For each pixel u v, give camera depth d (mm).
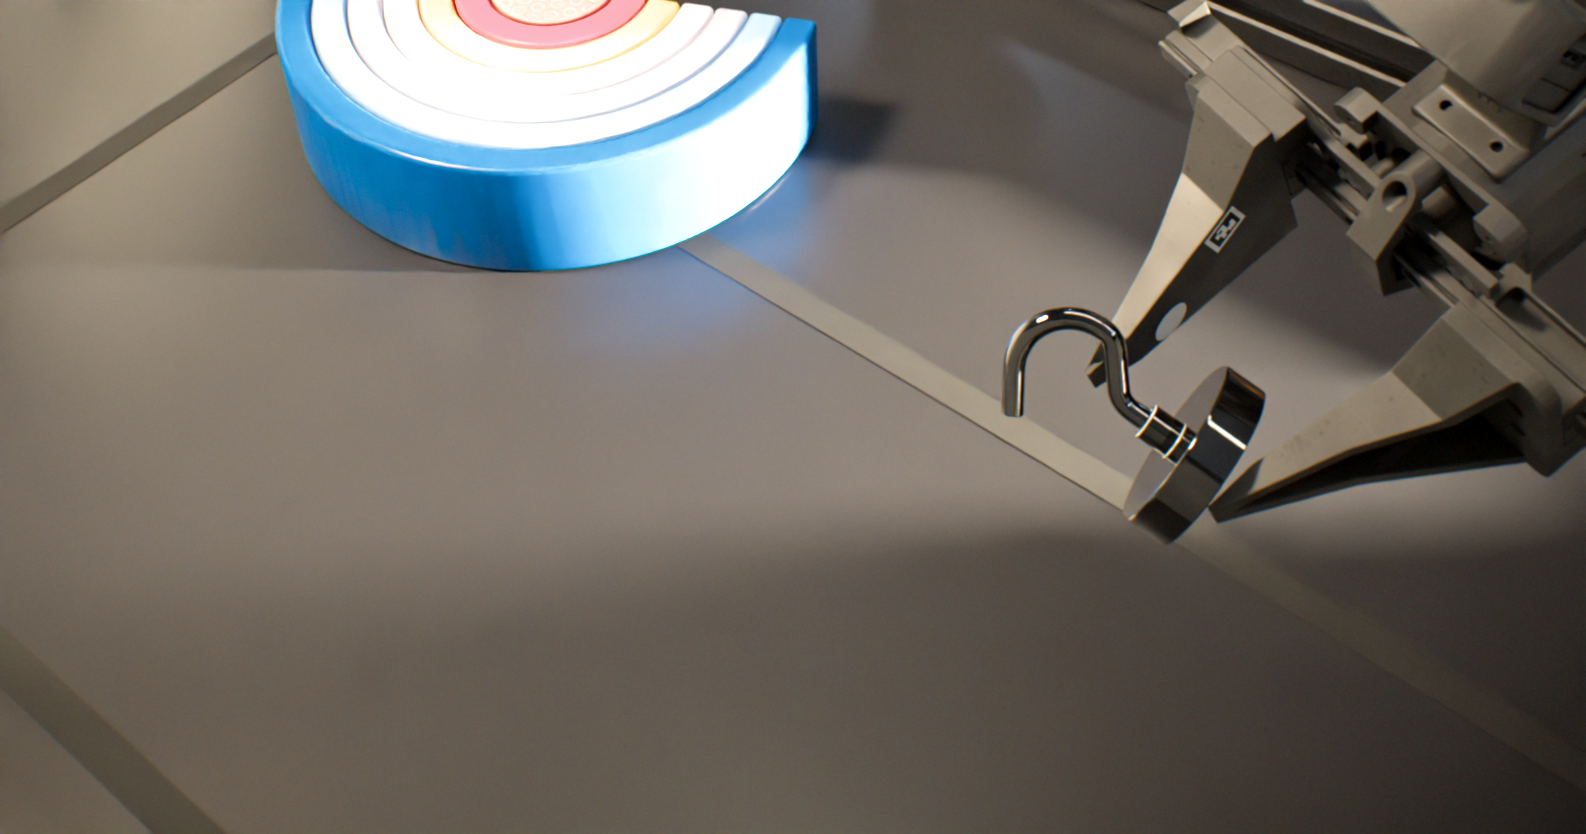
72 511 724
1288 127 517
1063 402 743
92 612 691
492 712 654
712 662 665
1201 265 529
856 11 926
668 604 682
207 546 709
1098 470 719
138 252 822
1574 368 488
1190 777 630
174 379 768
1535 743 637
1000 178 836
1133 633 668
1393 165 517
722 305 786
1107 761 634
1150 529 502
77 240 829
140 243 826
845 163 846
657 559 696
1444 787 627
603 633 675
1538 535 695
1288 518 702
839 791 629
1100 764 634
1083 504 708
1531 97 445
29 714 663
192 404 759
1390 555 690
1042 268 795
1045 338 767
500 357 770
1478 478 713
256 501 723
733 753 640
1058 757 636
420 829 626
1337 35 858
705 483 720
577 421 744
